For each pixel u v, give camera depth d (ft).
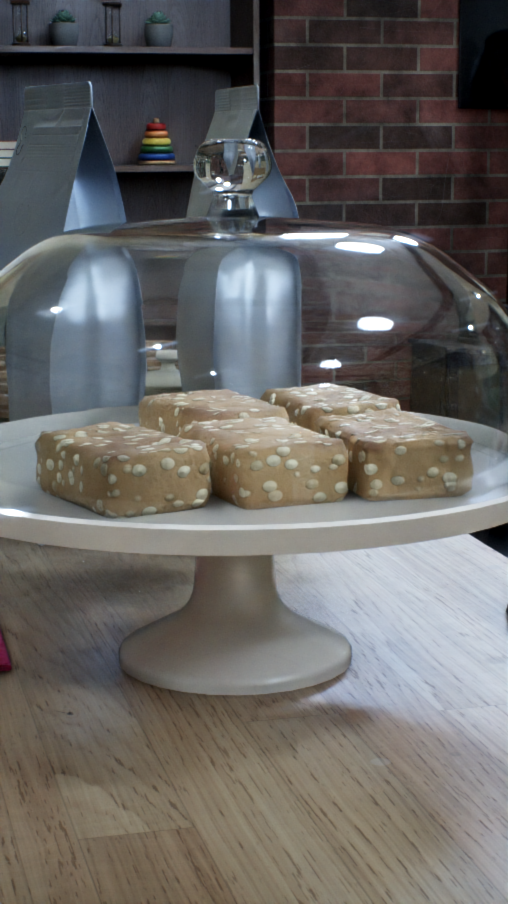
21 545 3.270
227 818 1.944
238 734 2.221
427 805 1.980
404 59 15.778
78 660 2.541
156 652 2.458
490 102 16.027
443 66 15.886
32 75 16.001
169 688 2.405
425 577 3.018
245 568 2.469
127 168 15.487
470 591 2.922
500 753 2.147
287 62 15.503
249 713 2.302
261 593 2.486
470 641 2.630
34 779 2.066
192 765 2.111
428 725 2.252
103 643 2.627
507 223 16.336
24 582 2.995
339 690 2.398
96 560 3.151
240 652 2.421
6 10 15.831
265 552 2.034
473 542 3.280
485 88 15.989
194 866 1.815
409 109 15.878
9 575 3.043
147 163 15.626
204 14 16.305
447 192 16.124
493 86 16.005
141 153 15.708
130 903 1.727
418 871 1.800
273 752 2.155
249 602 2.476
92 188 3.244
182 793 2.020
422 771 2.087
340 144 15.772
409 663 2.520
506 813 1.955
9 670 2.494
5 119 16.012
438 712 2.303
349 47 15.624
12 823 1.932
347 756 2.139
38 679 2.452
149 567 3.097
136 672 2.450
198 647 2.436
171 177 16.515
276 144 15.618
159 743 2.189
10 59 15.922
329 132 15.724
